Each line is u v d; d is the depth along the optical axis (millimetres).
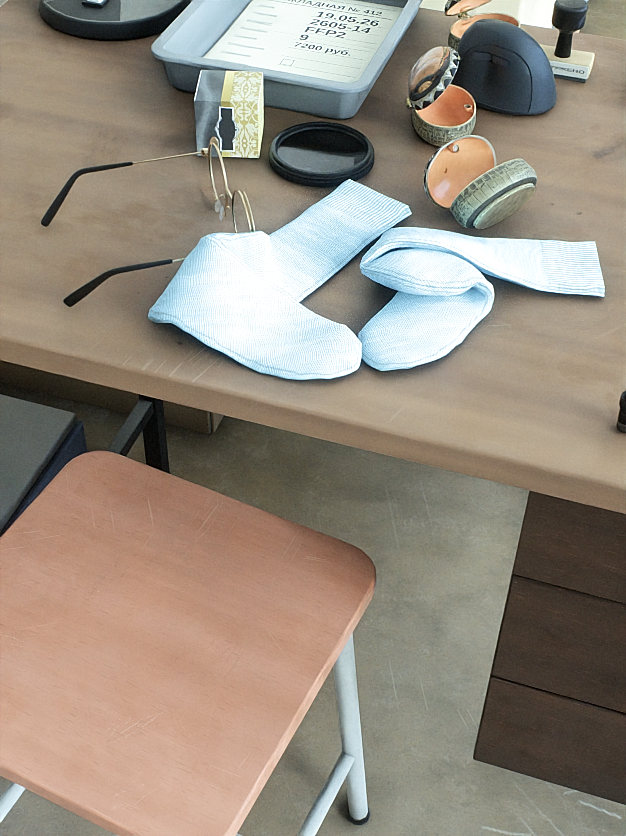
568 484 731
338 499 1718
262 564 1039
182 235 899
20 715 925
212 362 794
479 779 1399
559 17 1050
